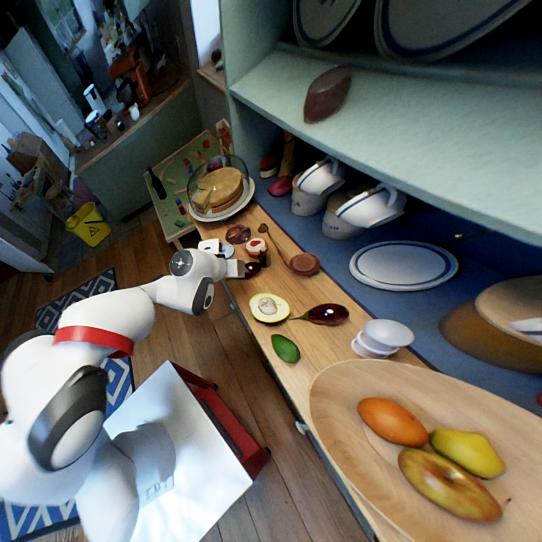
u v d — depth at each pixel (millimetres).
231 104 831
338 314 607
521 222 309
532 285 444
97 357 329
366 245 688
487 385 499
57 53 5536
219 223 1026
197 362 1603
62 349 326
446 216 585
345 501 1075
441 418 501
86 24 5988
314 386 551
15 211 3436
